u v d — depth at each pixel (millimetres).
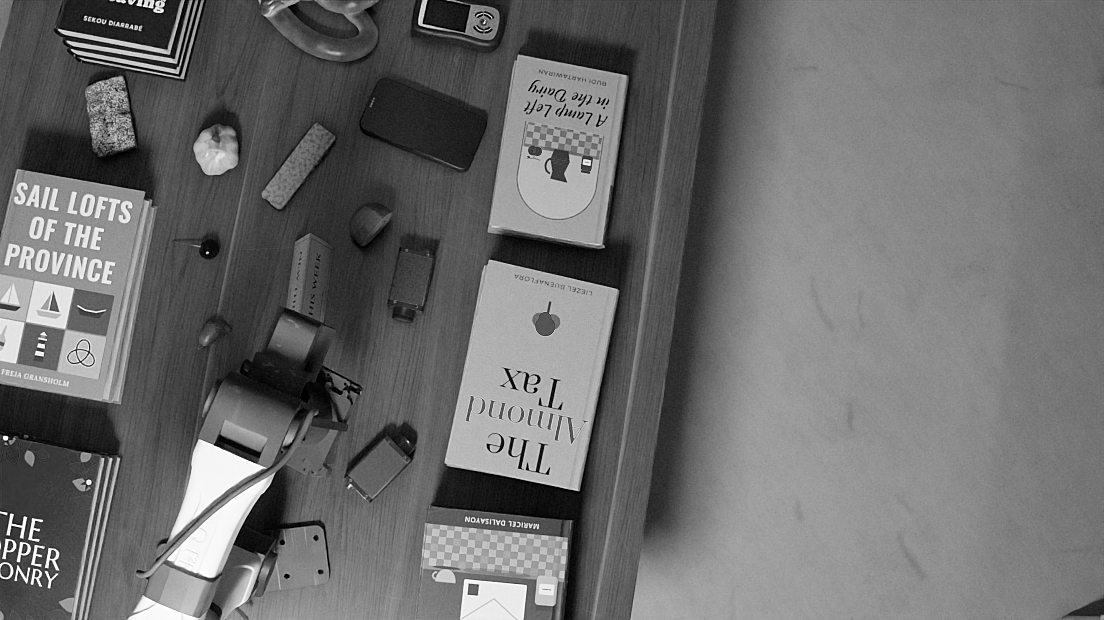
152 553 1349
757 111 2341
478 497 1412
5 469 1246
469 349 1370
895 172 2367
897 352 2316
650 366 1463
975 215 2381
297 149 1420
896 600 2249
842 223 2335
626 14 1521
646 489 1442
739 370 2265
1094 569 2318
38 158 1389
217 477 946
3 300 1279
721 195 2307
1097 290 2401
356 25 1456
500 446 1331
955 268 2359
